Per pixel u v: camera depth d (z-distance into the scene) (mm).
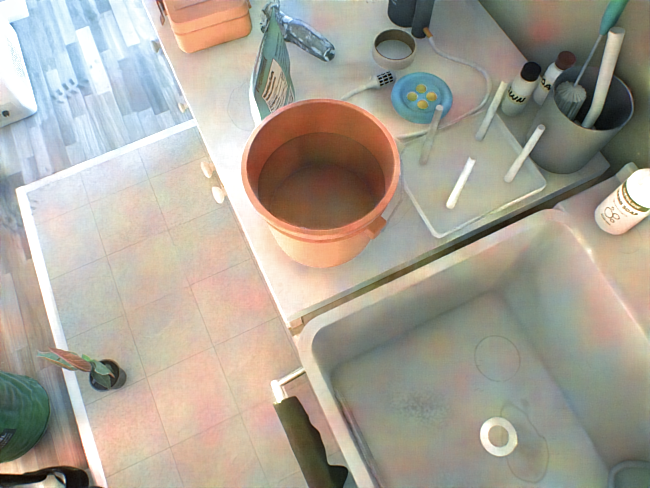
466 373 997
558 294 864
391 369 1000
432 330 1030
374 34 921
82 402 1510
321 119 683
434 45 884
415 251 756
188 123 1896
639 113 736
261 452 1458
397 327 948
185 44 875
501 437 951
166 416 1496
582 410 934
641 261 749
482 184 795
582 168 812
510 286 1005
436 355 1011
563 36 813
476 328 1032
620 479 902
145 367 1552
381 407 973
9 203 1771
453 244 789
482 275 900
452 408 971
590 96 774
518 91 793
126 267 1678
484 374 996
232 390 1526
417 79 860
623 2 591
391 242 762
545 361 993
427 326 1034
